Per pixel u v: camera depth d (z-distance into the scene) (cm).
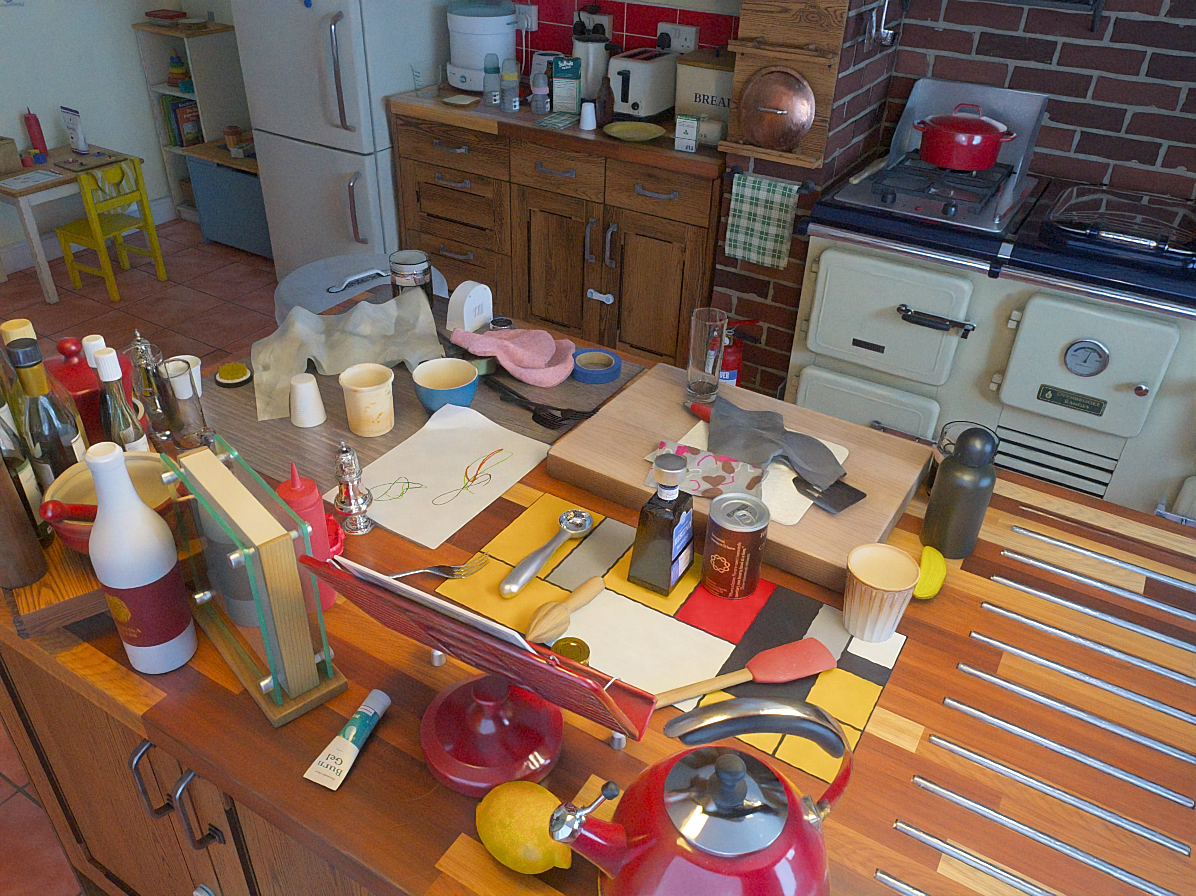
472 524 130.9
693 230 292.8
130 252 441.3
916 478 135.8
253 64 345.7
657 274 308.4
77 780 143.5
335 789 93.9
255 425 150.3
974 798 95.7
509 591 117.1
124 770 128.4
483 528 130.2
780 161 257.3
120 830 143.6
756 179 265.9
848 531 124.6
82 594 106.3
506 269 340.8
